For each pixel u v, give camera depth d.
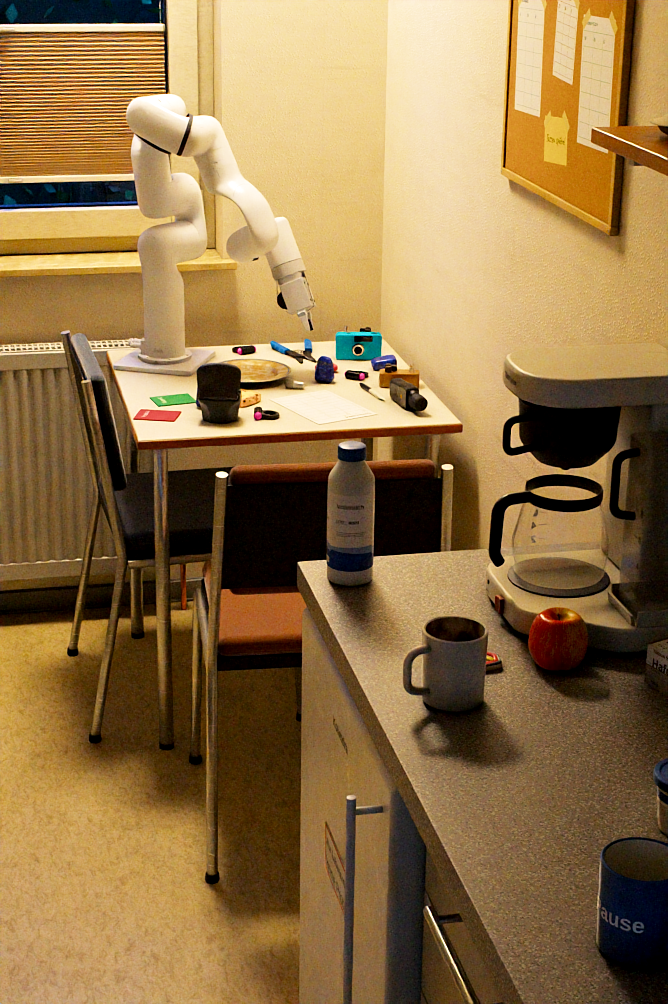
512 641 2.287
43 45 4.198
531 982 1.592
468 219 3.668
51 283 4.282
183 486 4.078
